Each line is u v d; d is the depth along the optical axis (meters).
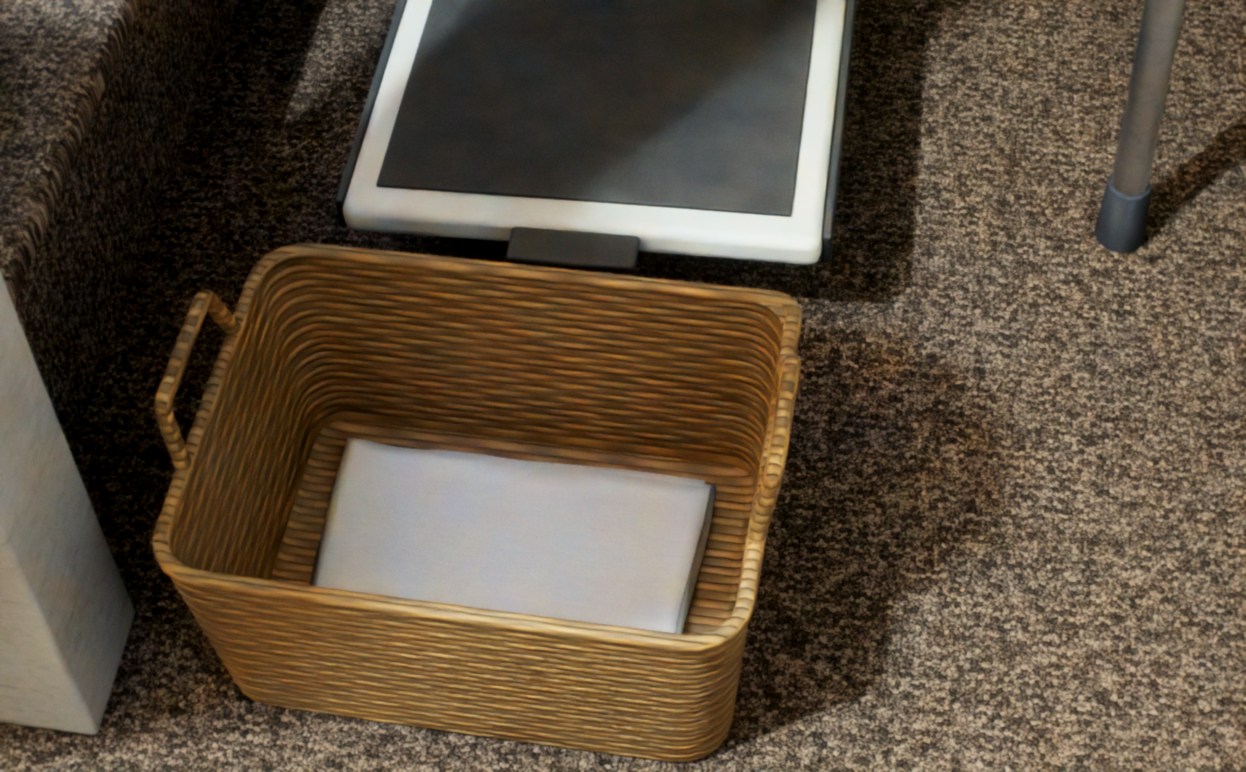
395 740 1.216
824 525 1.300
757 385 1.260
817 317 1.402
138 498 1.329
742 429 1.295
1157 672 1.227
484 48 1.406
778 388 1.120
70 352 1.343
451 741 1.215
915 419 1.348
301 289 1.269
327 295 1.272
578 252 1.298
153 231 1.472
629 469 1.322
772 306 1.212
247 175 1.502
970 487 1.314
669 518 1.286
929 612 1.258
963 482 1.316
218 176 1.503
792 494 1.315
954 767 1.194
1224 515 1.294
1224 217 1.448
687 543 1.271
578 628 1.080
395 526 1.291
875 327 1.396
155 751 1.215
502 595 1.257
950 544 1.288
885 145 1.499
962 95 1.528
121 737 1.222
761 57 1.391
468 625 1.090
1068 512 1.299
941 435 1.339
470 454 1.317
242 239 1.464
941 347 1.383
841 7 1.427
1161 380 1.361
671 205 1.312
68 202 1.316
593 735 1.183
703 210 1.311
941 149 1.495
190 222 1.476
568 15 1.423
